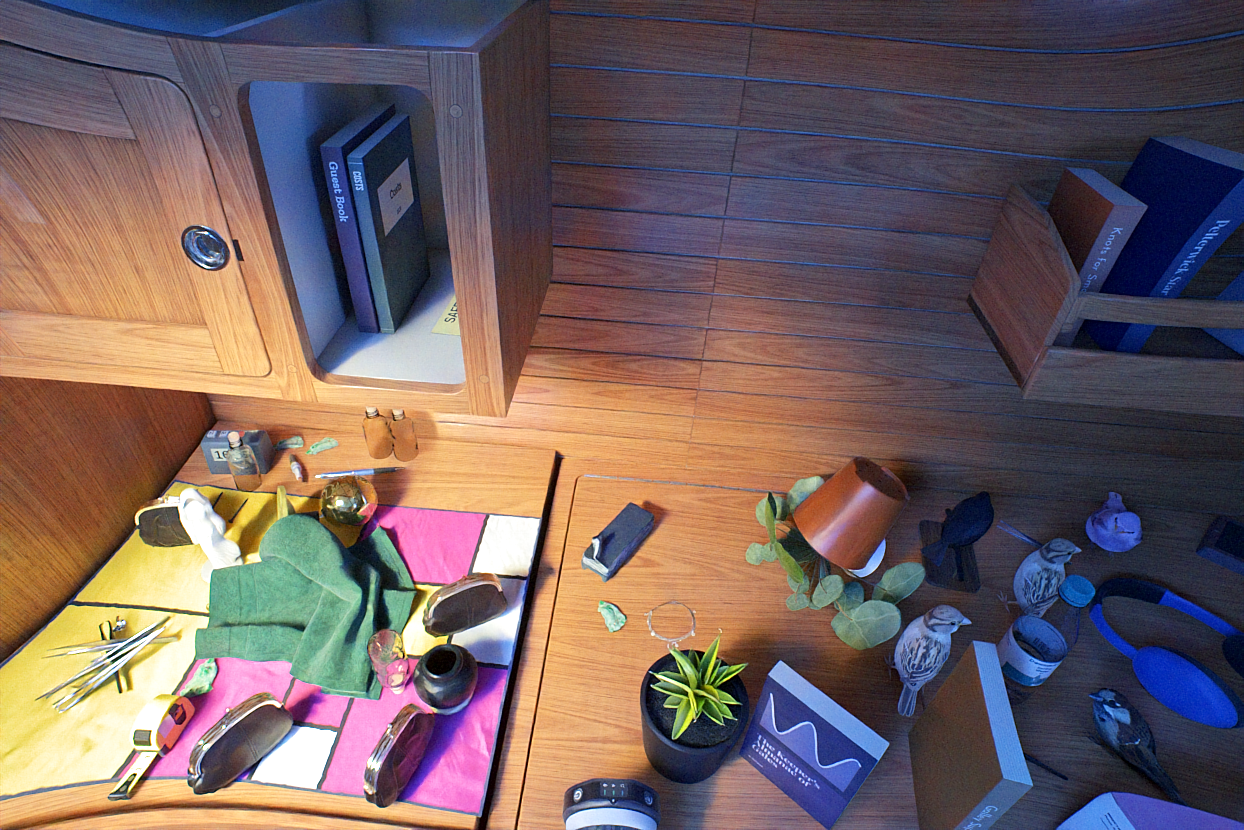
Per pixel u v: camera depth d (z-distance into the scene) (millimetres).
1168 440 1051
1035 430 1059
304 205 662
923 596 979
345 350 732
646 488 1122
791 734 695
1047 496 1146
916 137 800
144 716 722
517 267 689
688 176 852
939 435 1080
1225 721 817
